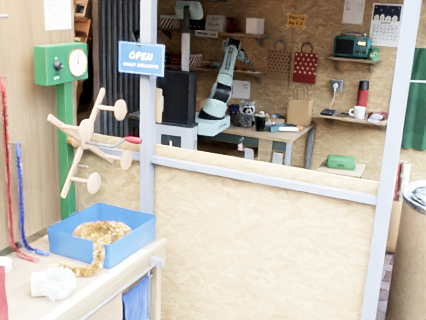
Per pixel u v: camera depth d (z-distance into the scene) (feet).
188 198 8.343
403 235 9.472
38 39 6.942
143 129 8.171
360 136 14.416
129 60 7.853
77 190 8.147
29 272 6.652
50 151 7.481
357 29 13.795
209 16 14.946
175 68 16.183
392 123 6.663
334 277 7.661
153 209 8.623
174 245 8.664
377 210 7.001
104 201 9.034
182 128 11.844
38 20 6.889
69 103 7.111
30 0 6.717
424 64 13.241
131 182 8.713
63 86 6.987
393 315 9.834
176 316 8.996
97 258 6.642
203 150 16.464
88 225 7.595
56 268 6.332
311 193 7.499
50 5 7.031
